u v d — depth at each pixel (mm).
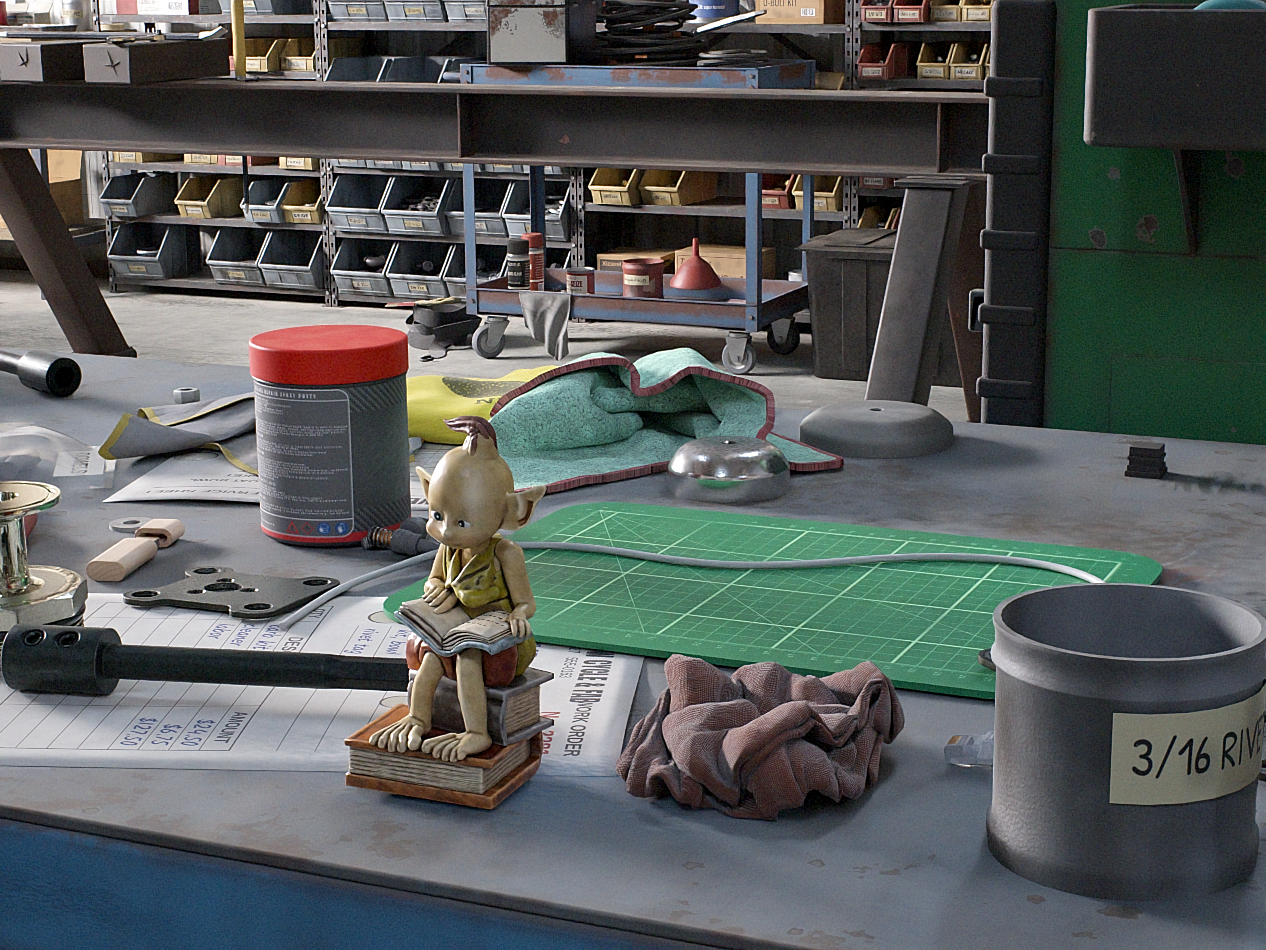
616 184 7235
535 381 1257
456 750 744
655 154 4822
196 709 850
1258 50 1158
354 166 7442
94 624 953
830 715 765
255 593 986
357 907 705
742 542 1065
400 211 7345
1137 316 1335
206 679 854
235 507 1161
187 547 1084
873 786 758
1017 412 1367
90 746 813
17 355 1487
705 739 757
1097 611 736
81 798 763
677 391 1288
